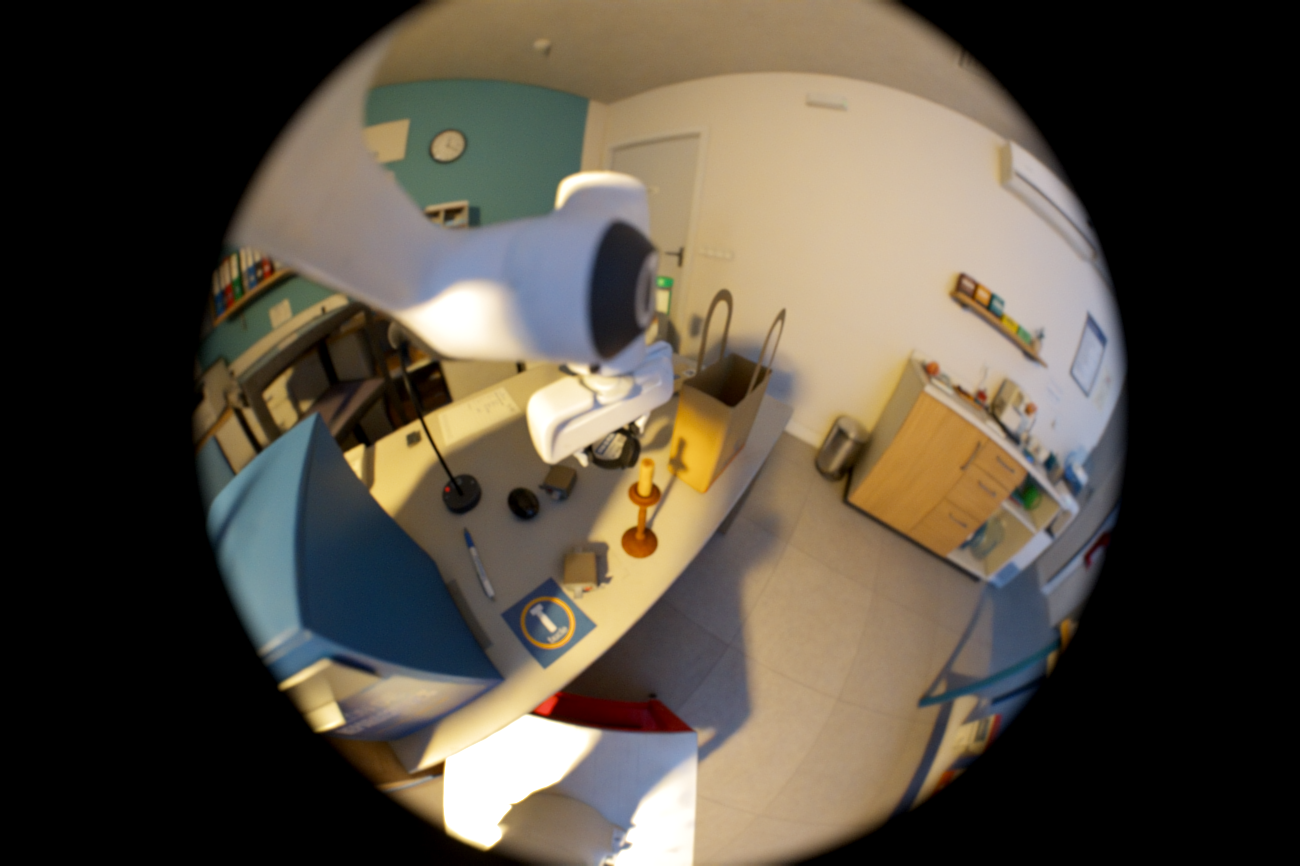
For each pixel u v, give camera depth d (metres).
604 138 1.677
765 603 0.905
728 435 0.411
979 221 0.450
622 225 0.120
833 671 0.596
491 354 0.144
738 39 0.432
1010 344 0.567
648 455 0.550
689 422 0.427
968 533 0.722
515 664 0.206
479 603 0.260
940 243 0.716
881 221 0.911
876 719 0.321
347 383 0.717
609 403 0.308
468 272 0.107
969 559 0.762
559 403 0.259
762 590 0.957
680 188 1.620
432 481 0.402
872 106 0.493
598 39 0.485
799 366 1.658
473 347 0.135
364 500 0.158
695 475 0.470
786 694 0.557
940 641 0.498
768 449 0.600
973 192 0.382
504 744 0.127
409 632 0.100
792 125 0.890
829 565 1.037
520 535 0.366
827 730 0.369
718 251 1.654
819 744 0.322
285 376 0.410
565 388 0.278
